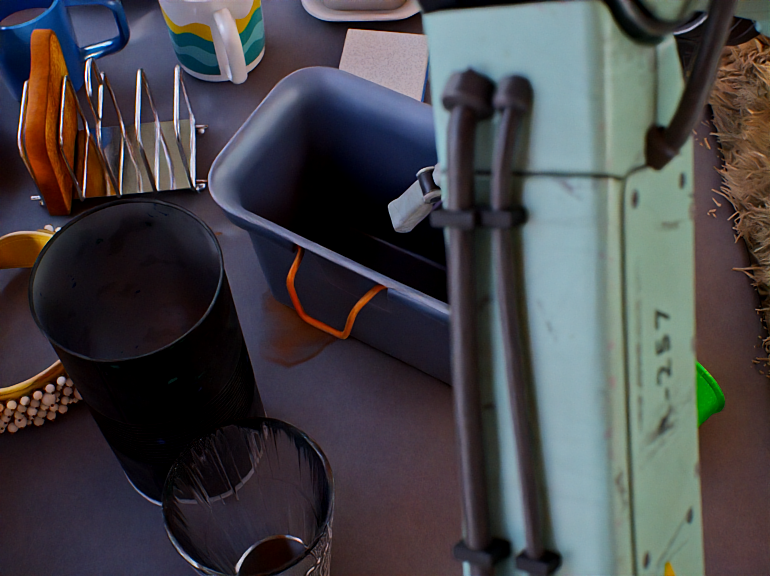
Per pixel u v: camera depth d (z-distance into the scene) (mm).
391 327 721
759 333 766
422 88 870
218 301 566
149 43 941
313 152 766
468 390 258
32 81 763
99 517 707
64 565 690
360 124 730
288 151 736
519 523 265
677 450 274
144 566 688
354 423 738
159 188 836
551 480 257
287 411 744
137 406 584
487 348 260
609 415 246
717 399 680
